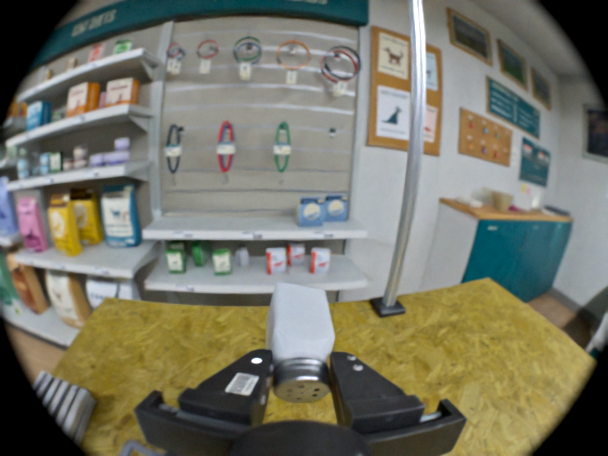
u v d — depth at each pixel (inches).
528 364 10.05
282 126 39.91
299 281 40.56
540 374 8.74
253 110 39.82
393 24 38.37
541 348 10.98
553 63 42.80
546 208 61.50
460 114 47.33
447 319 16.79
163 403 3.19
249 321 16.43
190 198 42.54
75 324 34.15
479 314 16.88
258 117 40.40
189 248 45.44
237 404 3.20
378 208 51.20
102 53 24.69
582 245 50.06
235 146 41.28
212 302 50.11
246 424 2.95
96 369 8.66
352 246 52.87
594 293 40.91
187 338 13.69
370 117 44.00
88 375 7.96
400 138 46.25
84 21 21.04
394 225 53.26
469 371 11.19
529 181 58.86
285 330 6.23
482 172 53.93
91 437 4.56
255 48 35.83
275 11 32.23
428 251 57.70
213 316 16.39
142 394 8.52
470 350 13.01
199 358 12.26
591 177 44.25
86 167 32.18
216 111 38.56
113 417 6.35
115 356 10.26
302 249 45.11
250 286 37.96
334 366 5.37
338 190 47.38
